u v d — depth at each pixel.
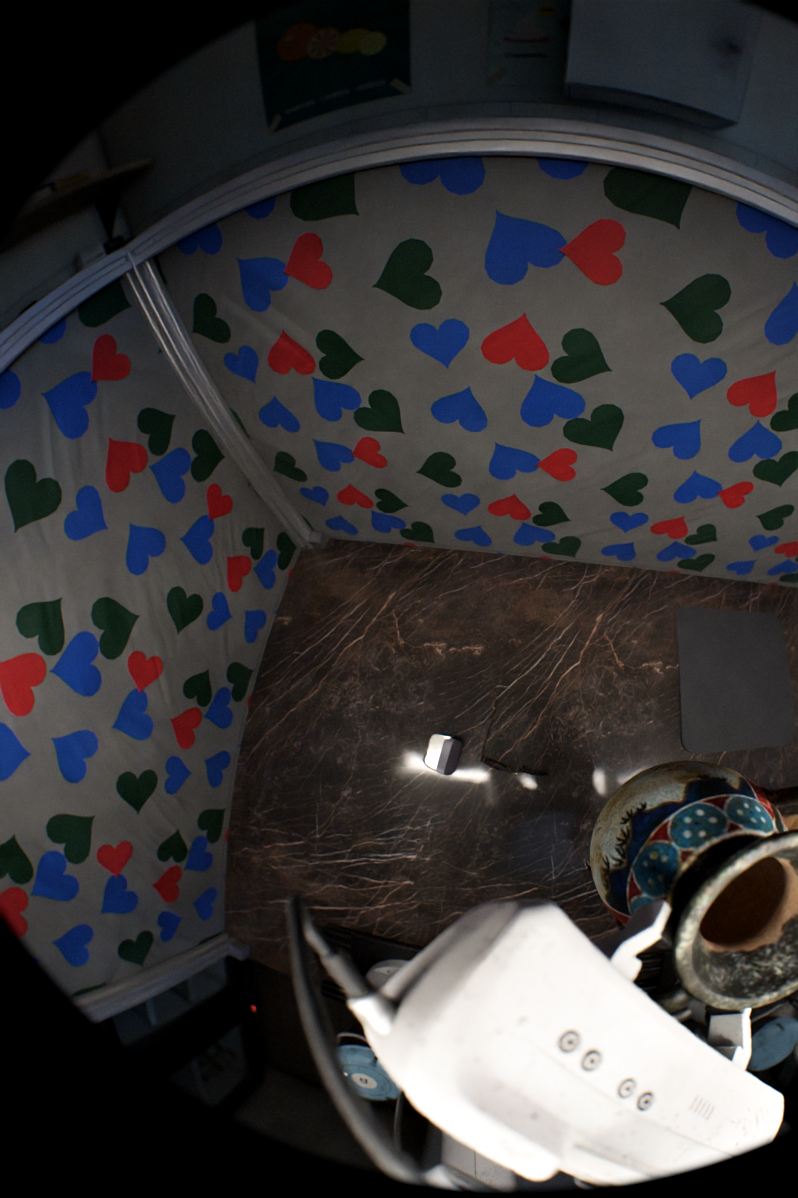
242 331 0.257
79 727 0.159
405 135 0.105
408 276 0.232
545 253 0.212
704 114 0.223
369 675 0.539
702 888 0.091
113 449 0.203
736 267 0.188
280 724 0.482
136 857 0.177
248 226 0.154
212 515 0.391
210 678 0.397
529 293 0.248
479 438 0.415
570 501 0.509
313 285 0.228
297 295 0.234
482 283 0.241
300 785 0.437
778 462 0.374
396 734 0.497
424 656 0.562
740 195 0.119
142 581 0.273
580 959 0.063
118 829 0.168
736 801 0.155
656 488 0.461
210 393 0.315
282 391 0.342
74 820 0.112
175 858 0.241
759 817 0.138
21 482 0.095
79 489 0.168
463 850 0.416
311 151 0.100
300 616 0.579
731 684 0.553
